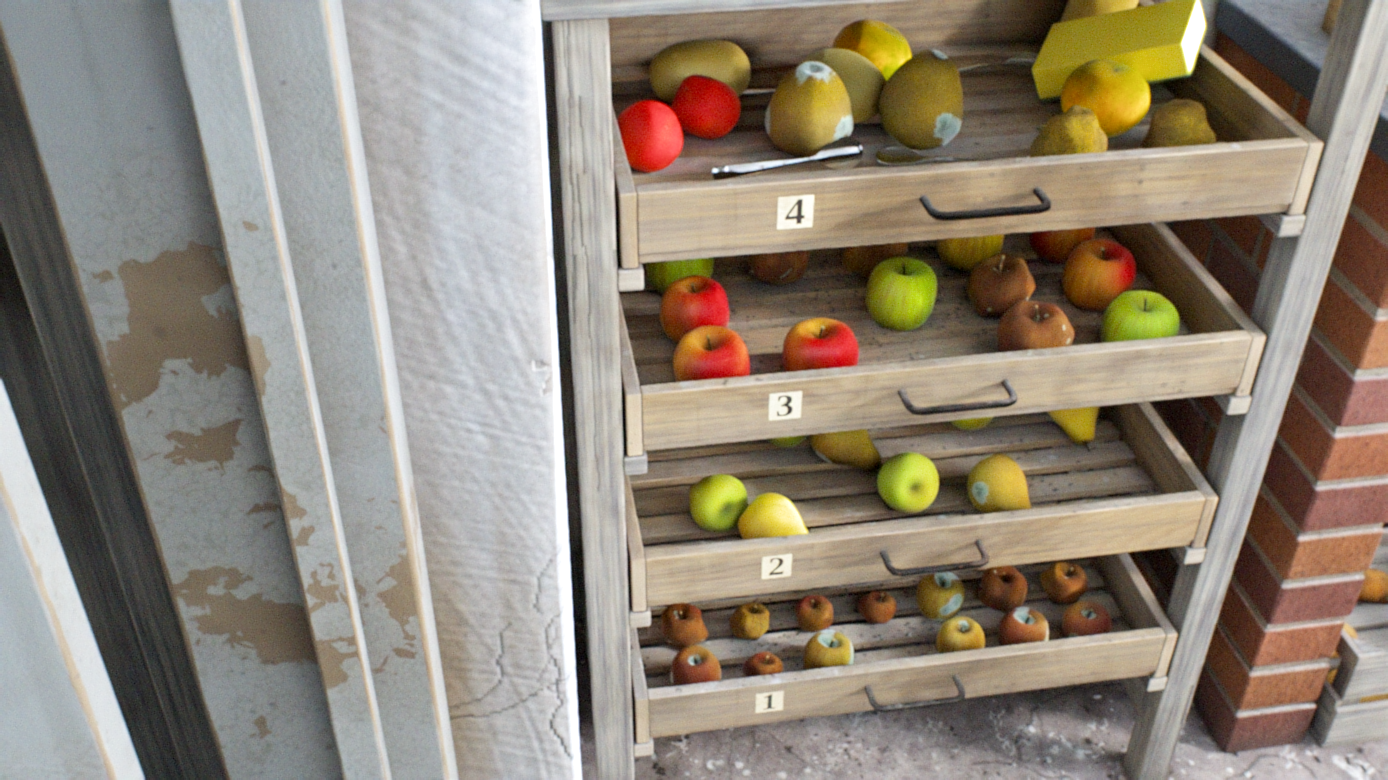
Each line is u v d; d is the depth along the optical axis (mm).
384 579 571
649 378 1347
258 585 562
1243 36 1533
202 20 412
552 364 580
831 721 1786
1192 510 1429
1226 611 1700
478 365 571
